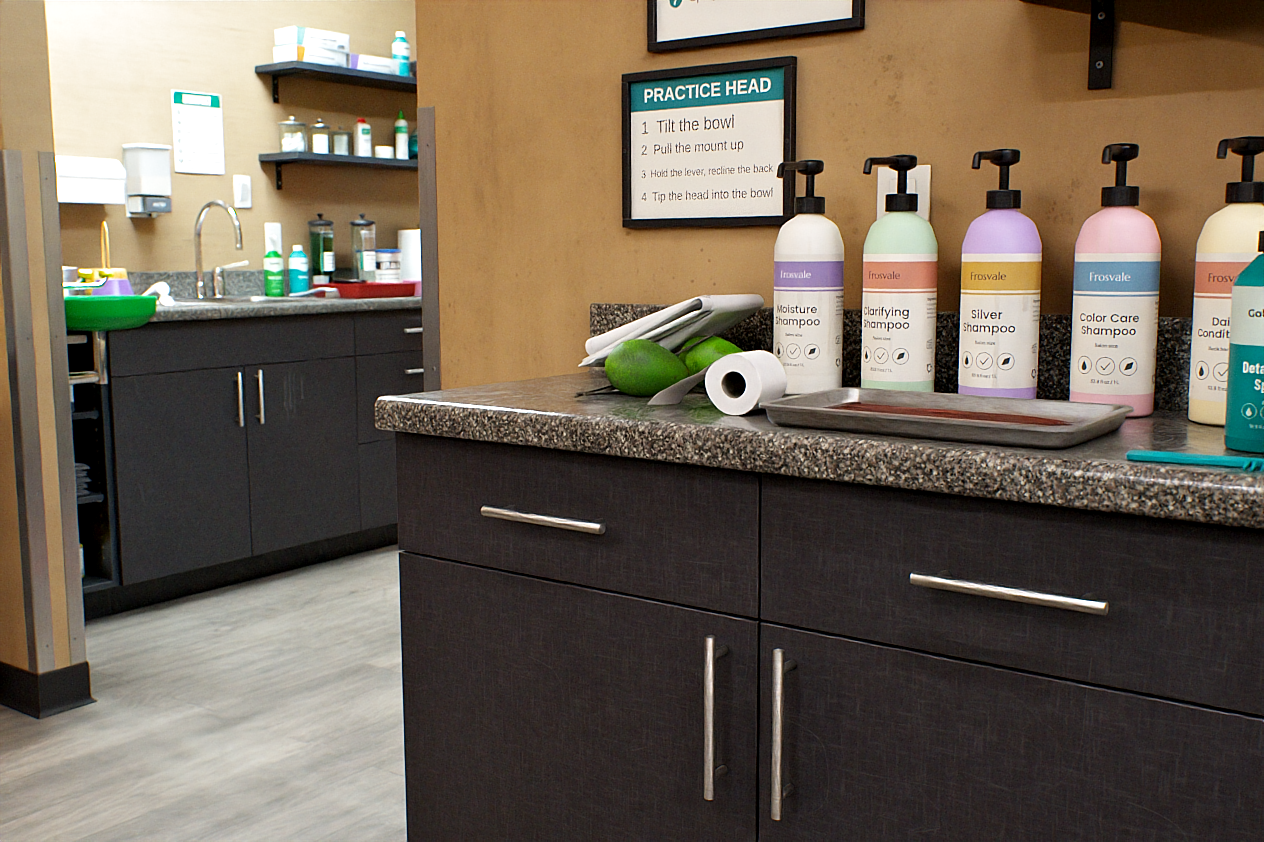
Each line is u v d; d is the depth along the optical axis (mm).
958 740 1166
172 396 3863
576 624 1427
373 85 5090
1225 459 1032
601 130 1845
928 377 1472
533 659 1472
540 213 1930
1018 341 1380
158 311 3771
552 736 1467
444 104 2024
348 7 5038
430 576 1560
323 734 2878
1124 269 1304
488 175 1984
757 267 1715
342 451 4414
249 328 4069
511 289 1981
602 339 1714
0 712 3026
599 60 1834
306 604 3943
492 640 1508
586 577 1411
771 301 1707
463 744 1557
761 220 1687
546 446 1388
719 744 1327
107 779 2637
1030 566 1109
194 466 3943
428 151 2053
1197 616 1030
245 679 3252
